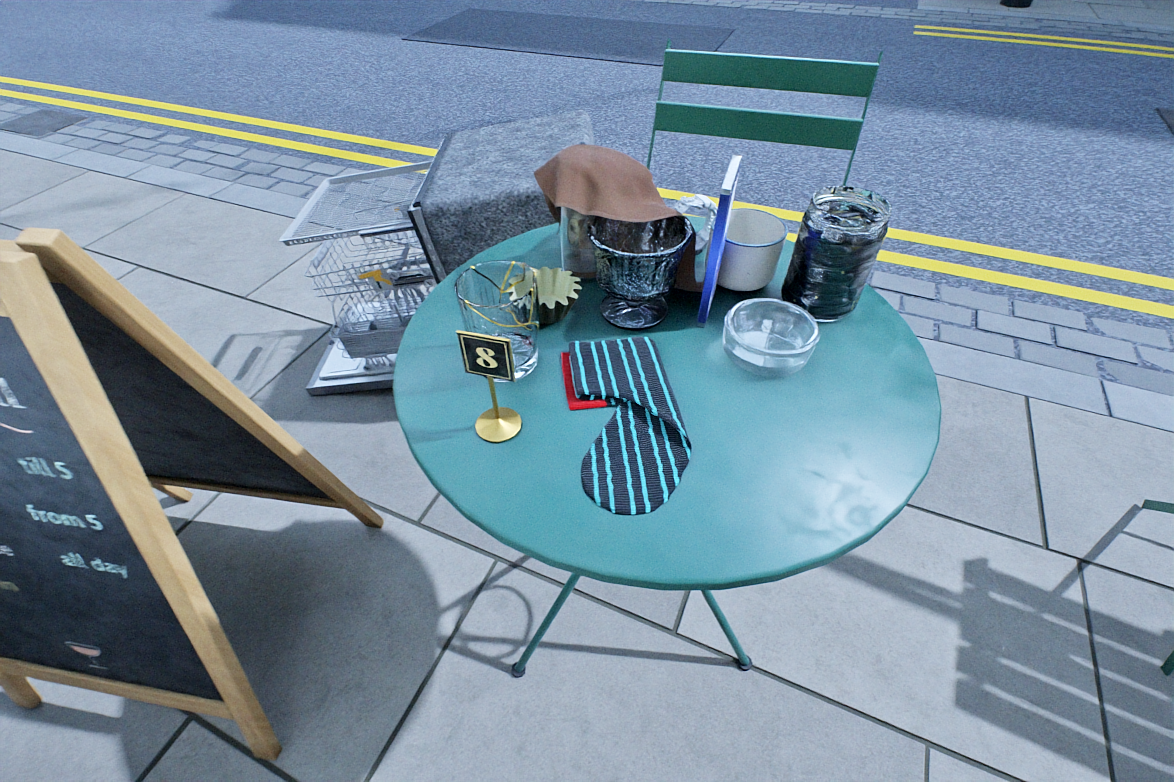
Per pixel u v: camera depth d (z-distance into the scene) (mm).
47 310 538
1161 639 1085
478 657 1104
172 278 2079
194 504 1376
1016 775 942
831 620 1131
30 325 542
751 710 1023
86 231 2347
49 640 909
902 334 641
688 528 478
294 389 1645
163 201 2512
